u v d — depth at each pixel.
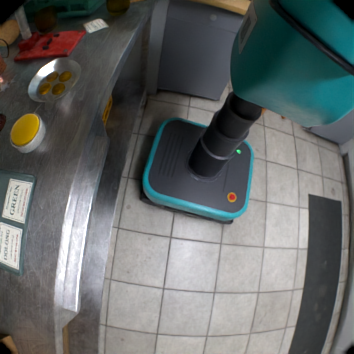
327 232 1.369
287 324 1.117
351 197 1.487
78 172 0.359
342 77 0.218
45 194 0.326
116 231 1.162
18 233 0.290
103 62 0.430
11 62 0.400
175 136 1.119
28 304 0.259
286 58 0.240
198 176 1.055
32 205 0.315
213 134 0.751
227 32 0.889
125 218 1.192
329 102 0.277
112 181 1.040
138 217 1.206
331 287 1.237
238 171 1.116
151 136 1.367
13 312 0.244
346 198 1.510
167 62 1.166
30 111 0.366
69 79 0.401
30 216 0.309
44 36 0.426
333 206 1.449
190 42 0.997
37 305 0.263
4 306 0.242
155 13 0.817
